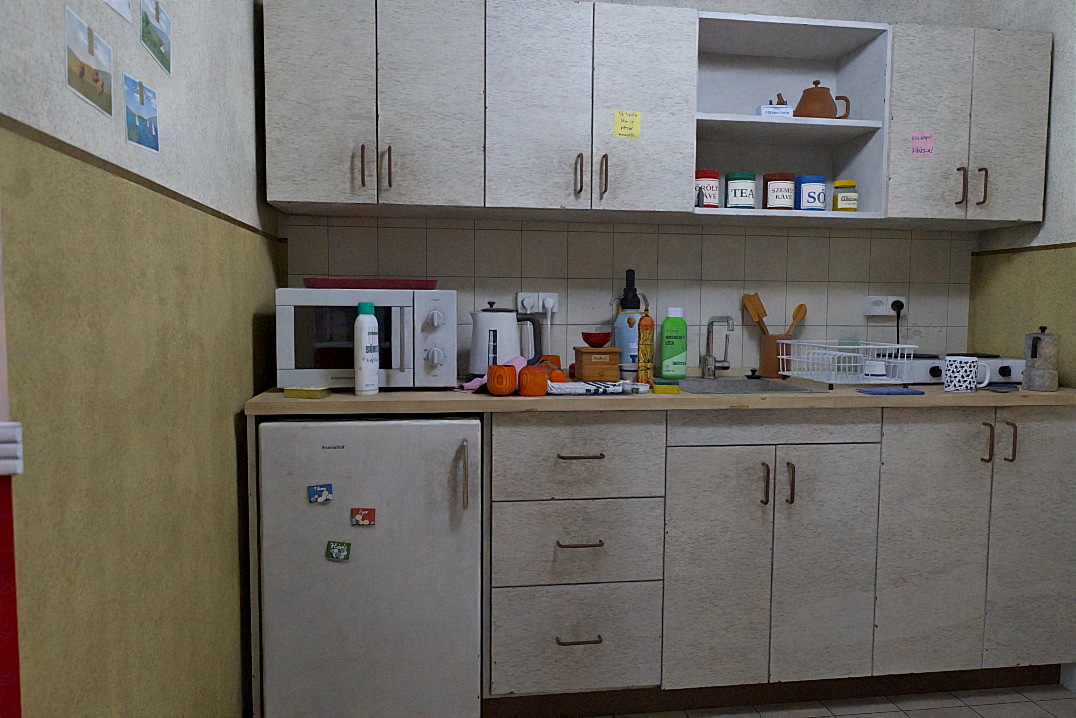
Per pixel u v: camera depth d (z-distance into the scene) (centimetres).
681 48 216.4
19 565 86.4
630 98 215.4
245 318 193.2
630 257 250.4
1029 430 212.4
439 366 202.5
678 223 248.6
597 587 197.3
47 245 93.0
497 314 220.3
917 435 207.6
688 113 218.1
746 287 256.9
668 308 241.0
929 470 208.9
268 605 183.5
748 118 223.8
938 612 212.4
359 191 206.7
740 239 255.3
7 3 84.3
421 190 209.0
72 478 99.3
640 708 209.8
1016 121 232.8
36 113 90.4
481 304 244.6
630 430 195.5
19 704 86.7
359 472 184.3
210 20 162.8
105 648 109.3
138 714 121.6
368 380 192.1
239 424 186.8
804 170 256.3
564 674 197.7
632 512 197.2
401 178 208.0
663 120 217.2
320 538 184.1
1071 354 229.7
